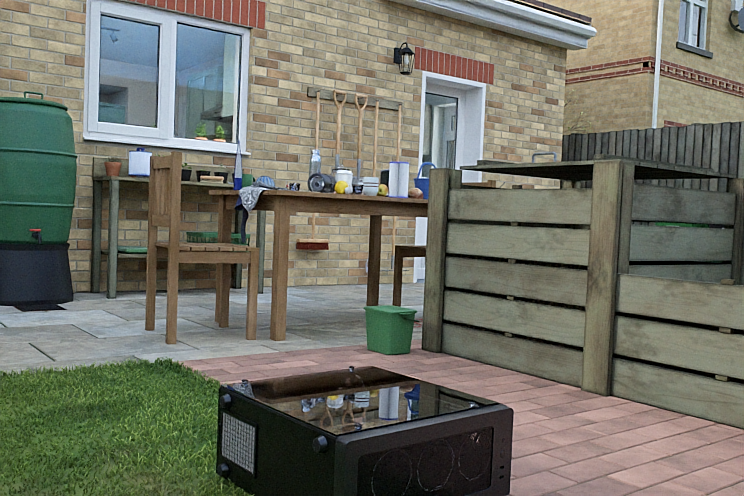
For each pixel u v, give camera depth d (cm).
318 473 138.6
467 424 153.1
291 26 606.7
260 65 591.2
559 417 235.4
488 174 757.3
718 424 234.9
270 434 151.8
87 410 218.7
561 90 819.5
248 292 353.4
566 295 284.2
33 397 228.2
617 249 265.1
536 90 794.1
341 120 642.1
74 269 513.2
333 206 371.4
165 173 346.0
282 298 354.6
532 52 786.8
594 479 180.2
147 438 194.6
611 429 224.0
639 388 258.8
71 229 510.7
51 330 357.4
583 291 277.9
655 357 254.0
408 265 698.9
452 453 151.0
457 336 332.3
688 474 185.6
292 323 412.6
